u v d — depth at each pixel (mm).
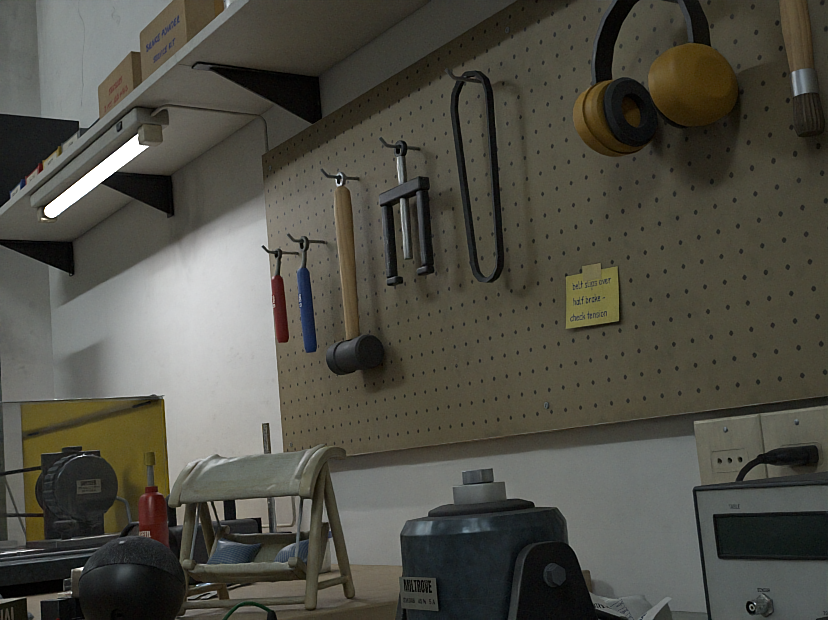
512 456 1476
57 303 2999
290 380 1908
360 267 1729
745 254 1140
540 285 1392
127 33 2592
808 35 1042
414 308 1612
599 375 1309
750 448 1129
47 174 2294
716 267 1170
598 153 1311
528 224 1411
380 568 1638
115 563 1088
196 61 1764
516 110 1430
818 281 1070
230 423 2154
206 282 2243
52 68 3037
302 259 1792
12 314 2994
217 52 1736
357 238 1736
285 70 1837
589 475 1360
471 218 1461
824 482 701
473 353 1501
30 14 3149
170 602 1100
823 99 1066
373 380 1699
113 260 2662
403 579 908
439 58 1564
